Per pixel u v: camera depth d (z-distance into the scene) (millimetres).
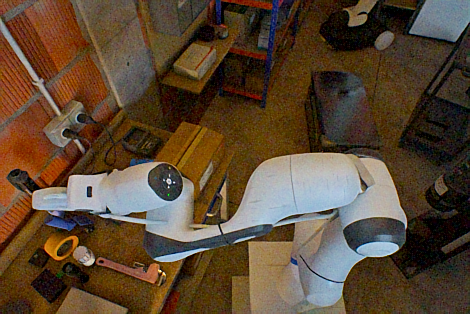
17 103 978
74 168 1266
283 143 2519
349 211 540
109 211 559
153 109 1788
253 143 2521
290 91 2889
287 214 537
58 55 1071
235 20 2249
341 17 3041
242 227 532
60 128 1112
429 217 2099
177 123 2224
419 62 3144
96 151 1367
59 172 1252
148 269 1058
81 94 1235
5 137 975
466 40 1962
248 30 2410
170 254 560
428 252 1807
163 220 570
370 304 1797
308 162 512
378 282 1870
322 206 512
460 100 2810
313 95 2392
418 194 2231
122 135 1450
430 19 3201
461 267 1920
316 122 2321
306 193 501
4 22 864
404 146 2495
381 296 1823
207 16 2148
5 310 981
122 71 1406
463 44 1936
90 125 1345
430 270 1911
